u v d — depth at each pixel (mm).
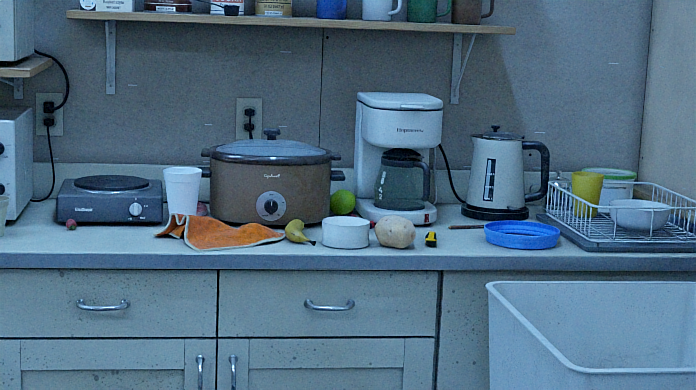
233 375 2448
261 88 3009
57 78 2926
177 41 2953
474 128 3115
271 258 2428
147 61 2952
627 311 2465
